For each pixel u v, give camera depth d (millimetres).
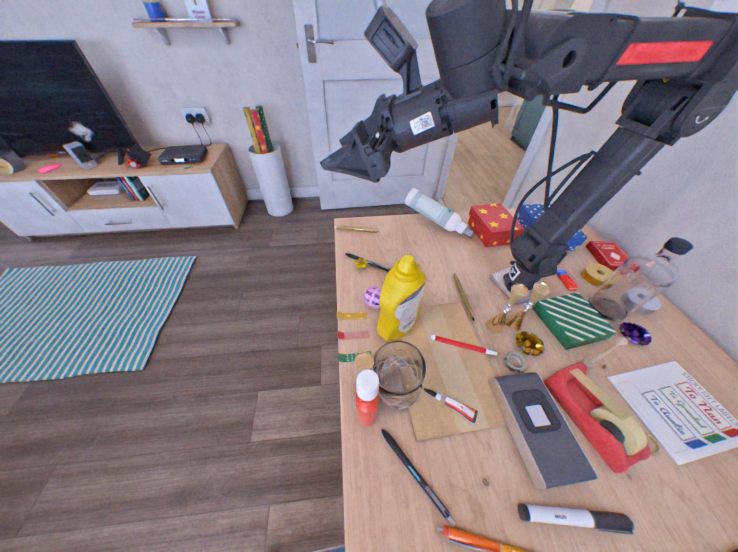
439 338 507
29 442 1026
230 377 1199
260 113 1605
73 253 1743
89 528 865
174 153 1621
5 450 1008
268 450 1012
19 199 1585
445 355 494
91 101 1429
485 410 431
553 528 341
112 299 1481
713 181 518
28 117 1453
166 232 1894
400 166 1922
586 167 425
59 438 1036
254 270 1648
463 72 238
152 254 1740
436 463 386
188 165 1611
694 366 487
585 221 456
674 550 328
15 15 1323
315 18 1287
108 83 1553
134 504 906
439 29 222
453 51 229
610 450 374
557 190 453
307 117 1789
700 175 537
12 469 969
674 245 435
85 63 1316
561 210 459
